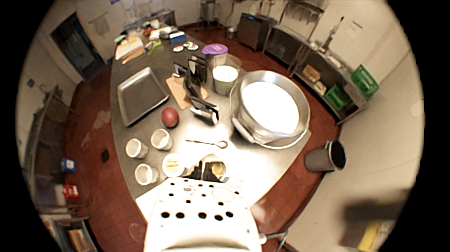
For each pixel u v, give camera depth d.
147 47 0.647
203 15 2.513
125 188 0.913
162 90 0.497
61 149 0.745
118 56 0.712
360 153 0.604
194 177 0.142
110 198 0.800
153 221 0.052
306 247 0.352
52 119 0.532
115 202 0.793
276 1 1.382
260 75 0.322
